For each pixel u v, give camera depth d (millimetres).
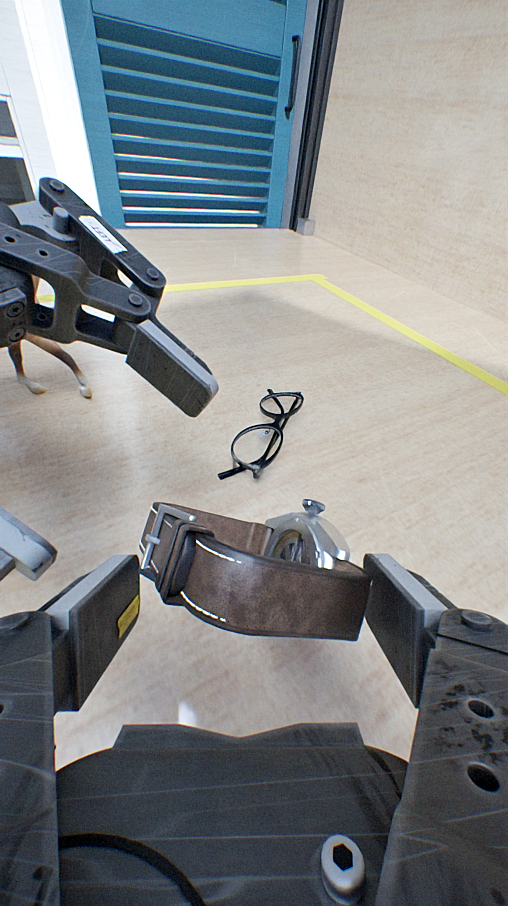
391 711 179
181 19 714
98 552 226
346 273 750
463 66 572
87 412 326
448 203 651
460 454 339
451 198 644
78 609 72
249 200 1004
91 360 392
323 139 865
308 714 175
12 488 255
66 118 846
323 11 732
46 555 83
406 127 680
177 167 880
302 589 84
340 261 817
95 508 250
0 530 79
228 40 766
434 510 283
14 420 308
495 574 245
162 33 718
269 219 1062
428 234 700
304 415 359
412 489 297
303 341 485
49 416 316
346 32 734
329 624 89
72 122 806
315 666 191
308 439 331
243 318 520
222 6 729
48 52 768
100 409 331
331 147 850
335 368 438
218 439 318
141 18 689
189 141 872
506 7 507
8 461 273
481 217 609
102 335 137
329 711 177
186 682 179
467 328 587
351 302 620
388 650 87
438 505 287
